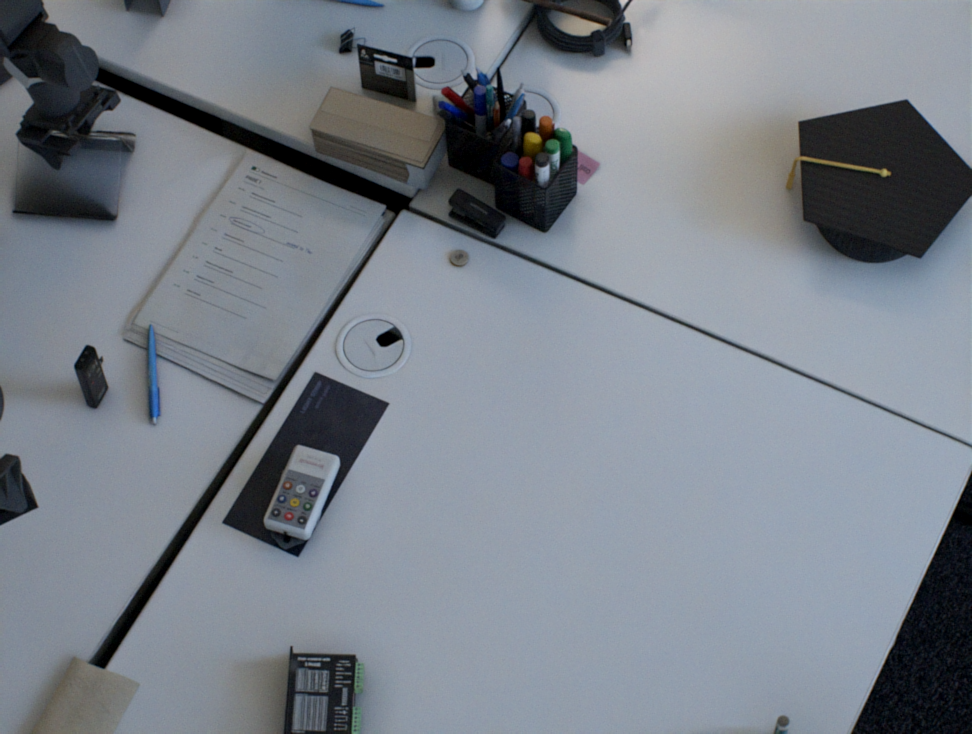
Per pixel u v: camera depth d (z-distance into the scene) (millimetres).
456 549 2591
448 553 2589
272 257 2815
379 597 2562
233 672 2517
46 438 2694
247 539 2606
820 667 2499
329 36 2976
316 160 3796
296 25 2988
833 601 2541
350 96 2850
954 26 2977
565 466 2644
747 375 2702
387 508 2622
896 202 2759
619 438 2661
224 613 2556
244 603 2562
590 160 2868
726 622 2532
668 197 2841
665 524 2600
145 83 2964
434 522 2610
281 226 2840
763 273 2776
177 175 2895
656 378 2703
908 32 2973
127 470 2668
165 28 2993
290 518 2582
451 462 2651
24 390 2731
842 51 2958
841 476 2625
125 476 2663
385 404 2695
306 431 2678
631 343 2730
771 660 2505
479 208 2800
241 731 2480
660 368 2711
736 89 2929
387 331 2888
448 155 2855
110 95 2778
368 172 2864
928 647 3292
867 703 3249
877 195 2763
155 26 2996
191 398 2718
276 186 2874
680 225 2817
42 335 2772
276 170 2888
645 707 2481
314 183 2874
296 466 2620
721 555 2576
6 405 2720
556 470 2641
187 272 2808
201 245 2829
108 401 2719
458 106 2795
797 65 2948
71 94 2747
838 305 2748
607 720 2474
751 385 2694
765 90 2927
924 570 2558
